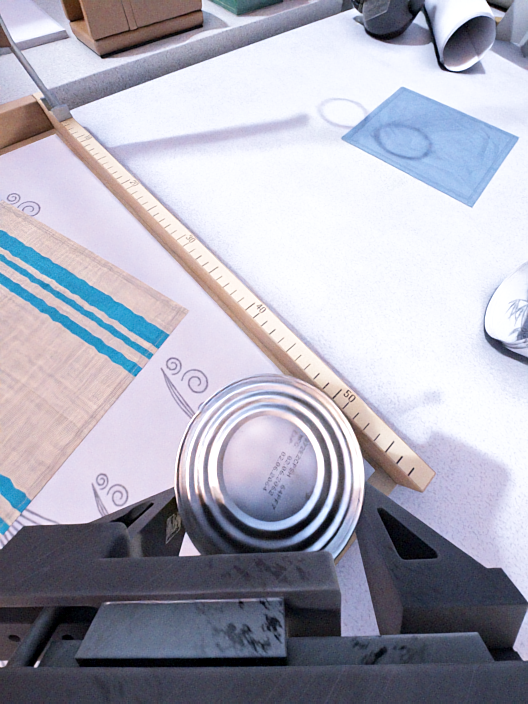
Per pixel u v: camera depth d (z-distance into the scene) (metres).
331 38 0.482
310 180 0.324
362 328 0.246
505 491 0.197
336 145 0.354
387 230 0.297
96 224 0.264
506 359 0.241
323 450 0.099
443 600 0.062
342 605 0.167
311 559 0.053
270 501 0.092
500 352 0.243
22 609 0.057
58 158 0.300
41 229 0.257
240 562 0.054
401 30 0.472
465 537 0.184
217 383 0.206
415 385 0.227
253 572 0.052
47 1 0.445
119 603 0.051
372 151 0.352
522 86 0.448
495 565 0.179
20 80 0.346
